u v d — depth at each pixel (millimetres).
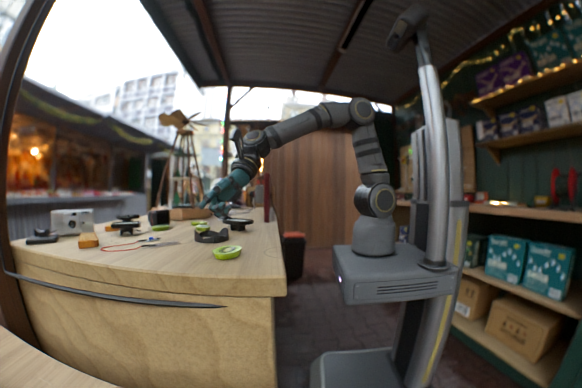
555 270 487
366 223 577
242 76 2286
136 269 224
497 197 1172
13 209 1283
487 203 1140
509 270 756
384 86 2272
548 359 418
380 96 2562
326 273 2442
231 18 1307
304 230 3594
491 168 1219
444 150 413
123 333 223
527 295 582
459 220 478
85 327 212
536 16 510
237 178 460
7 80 128
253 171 481
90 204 2989
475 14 851
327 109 541
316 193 3599
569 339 427
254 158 483
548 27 467
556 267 484
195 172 6746
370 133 565
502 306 764
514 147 991
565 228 621
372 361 713
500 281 785
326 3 1148
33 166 2678
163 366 231
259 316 246
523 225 937
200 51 1717
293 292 1941
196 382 238
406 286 423
